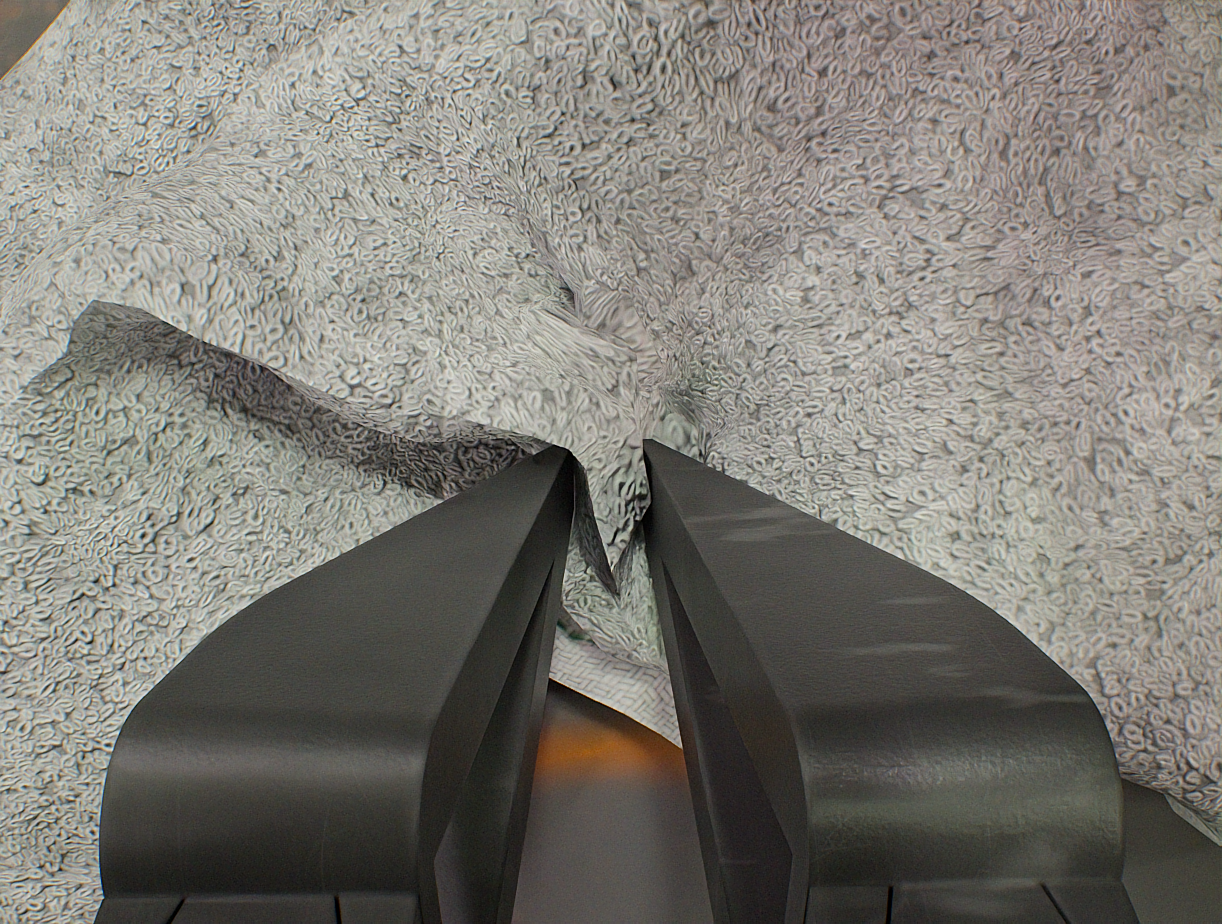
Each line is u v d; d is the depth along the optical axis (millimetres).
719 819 109
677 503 117
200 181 123
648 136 119
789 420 132
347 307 121
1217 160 126
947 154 122
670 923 160
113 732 135
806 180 125
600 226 125
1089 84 122
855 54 118
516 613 105
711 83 117
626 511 132
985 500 123
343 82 127
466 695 84
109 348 124
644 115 118
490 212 131
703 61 116
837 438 129
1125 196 123
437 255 129
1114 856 72
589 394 128
